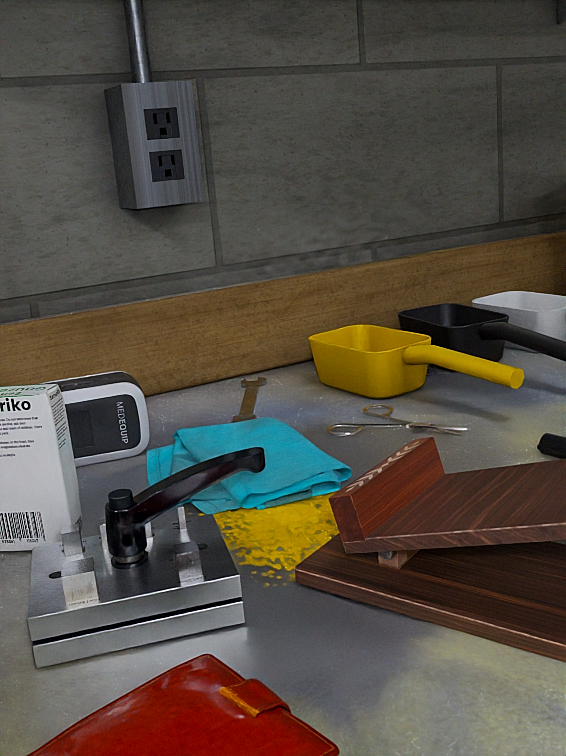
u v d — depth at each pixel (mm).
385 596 422
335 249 961
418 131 985
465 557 451
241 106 872
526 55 1040
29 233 794
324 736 311
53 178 795
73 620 399
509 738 328
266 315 894
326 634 410
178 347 852
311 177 928
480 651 385
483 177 1045
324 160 932
